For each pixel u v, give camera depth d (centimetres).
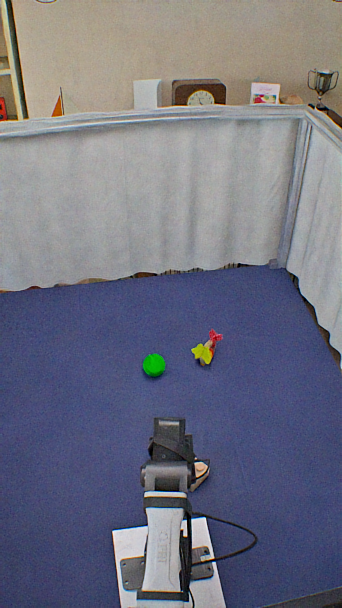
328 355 141.6
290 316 154.3
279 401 129.2
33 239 150.9
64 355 141.3
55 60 176.8
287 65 195.4
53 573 93.8
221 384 133.7
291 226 160.4
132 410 127.0
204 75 193.1
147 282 166.6
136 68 185.8
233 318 153.5
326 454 116.4
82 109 193.7
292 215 157.4
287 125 138.3
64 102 180.5
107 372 136.7
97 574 94.1
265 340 146.3
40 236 150.4
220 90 185.7
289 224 160.6
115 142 133.3
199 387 132.9
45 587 91.3
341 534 100.2
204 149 141.4
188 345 144.7
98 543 99.4
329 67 198.7
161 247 163.0
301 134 136.8
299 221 157.3
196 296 161.3
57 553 97.2
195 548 97.1
